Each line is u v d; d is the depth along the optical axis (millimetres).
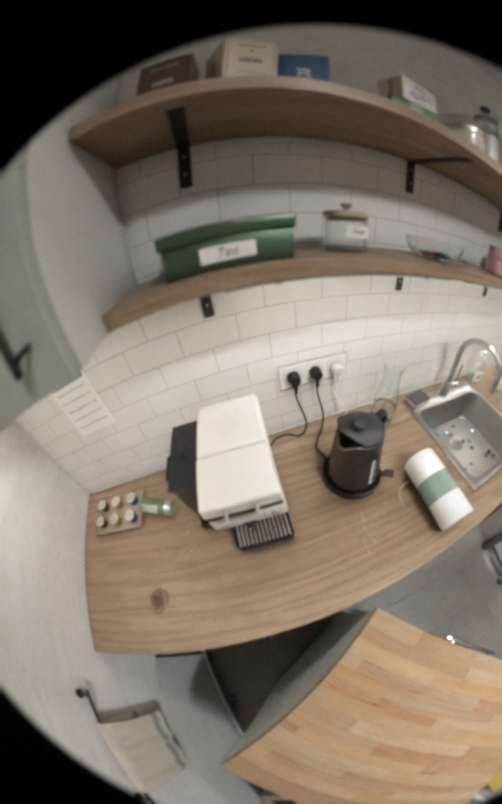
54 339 114
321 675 362
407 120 113
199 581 496
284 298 514
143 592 446
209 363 555
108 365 417
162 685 404
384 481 705
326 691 302
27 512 284
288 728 224
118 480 667
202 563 531
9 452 260
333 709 266
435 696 255
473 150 142
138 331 408
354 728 221
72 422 440
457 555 1279
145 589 453
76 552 440
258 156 236
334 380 780
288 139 220
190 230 204
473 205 412
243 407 535
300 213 368
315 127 174
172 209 260
